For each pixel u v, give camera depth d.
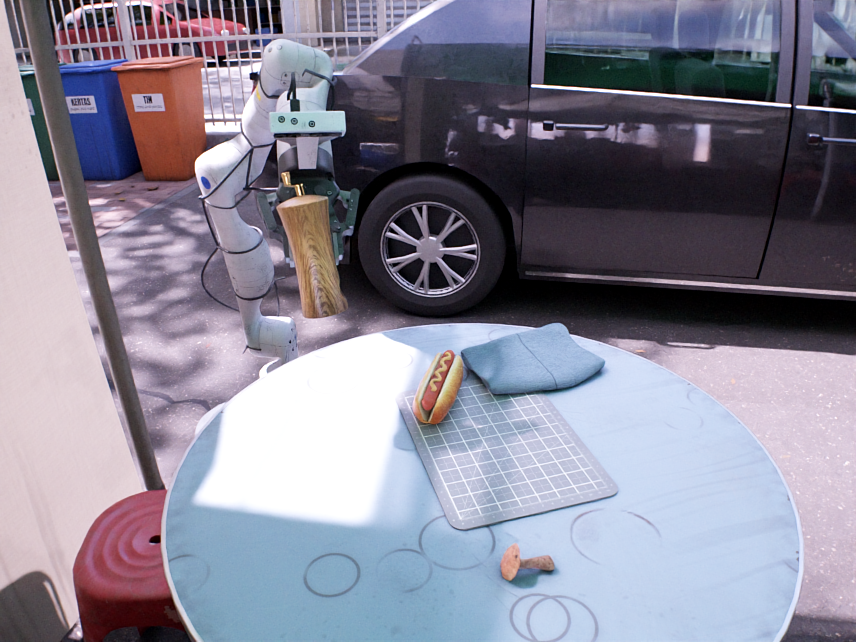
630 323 2.783
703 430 0.897
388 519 0.760
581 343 1.124
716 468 0.825
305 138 0.791
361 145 2.555
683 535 0.724
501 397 0.976
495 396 0.979
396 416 0.943
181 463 0.853
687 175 2.353
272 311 2.943
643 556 0.699
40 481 1.298
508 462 0.842
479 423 0.919
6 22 1.125
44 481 1.309
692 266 2.536
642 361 1.067
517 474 0.821
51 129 1.258
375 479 0.823
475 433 0.899
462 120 2.432
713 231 2.437
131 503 1.200
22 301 1.214
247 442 0.893
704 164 2.326
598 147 2.368
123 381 1.547
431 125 2.462
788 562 0.680
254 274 1.295
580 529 0.738
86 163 5.109
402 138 2.505
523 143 2.421
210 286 3.207
